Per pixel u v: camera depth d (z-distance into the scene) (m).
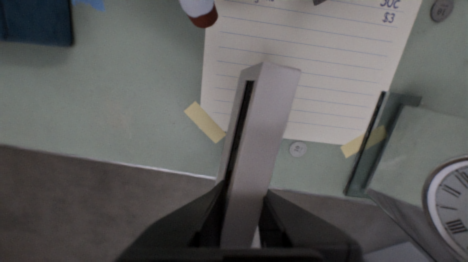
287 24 0.187
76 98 0.205
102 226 1.217
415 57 0.201
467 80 0.210
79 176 1.097
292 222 0.067
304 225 0.065
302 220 0.069
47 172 1.084
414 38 0.195
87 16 0.181
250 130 0.090
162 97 0.207
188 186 1.138
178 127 0.219
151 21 0.184
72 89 0.202
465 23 0.191
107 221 1.205
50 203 1.151
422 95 0.214
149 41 0.189
